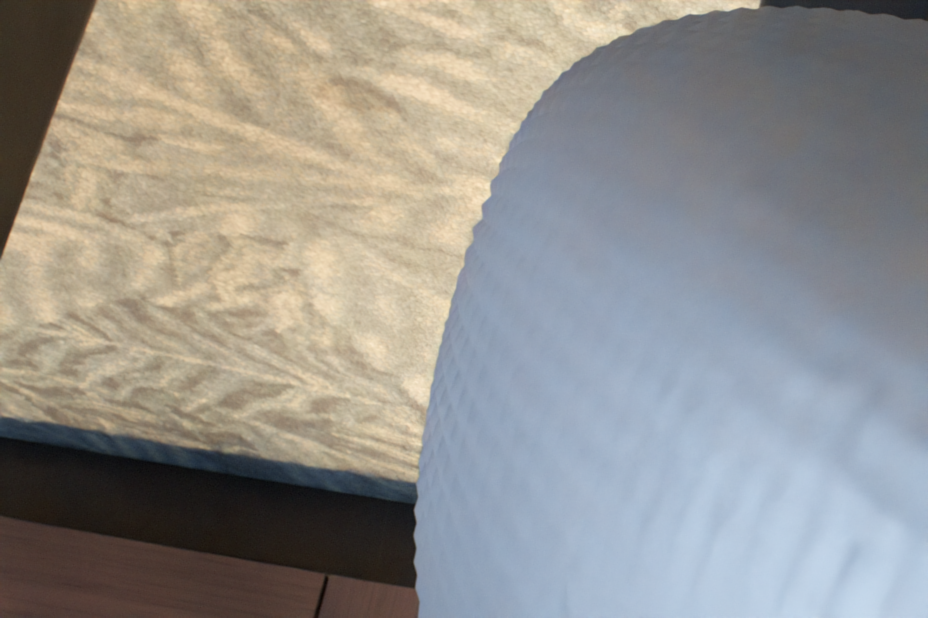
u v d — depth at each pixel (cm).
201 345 197.2
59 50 18.2
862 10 67.7
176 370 203.6
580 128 5.1
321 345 192.2
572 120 5.2
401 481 218.3
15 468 227.7
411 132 156.2
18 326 201.4
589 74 5.3
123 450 225.8
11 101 17.6
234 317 190.3
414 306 181.7
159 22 148.5
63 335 201.2
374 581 220.1
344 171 163.1
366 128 156.8
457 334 5.4
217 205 171.7
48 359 207.3
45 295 193.7
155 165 167.5
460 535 5.1
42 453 228.1
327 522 222.9
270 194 168.5
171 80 155.4
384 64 148.5
